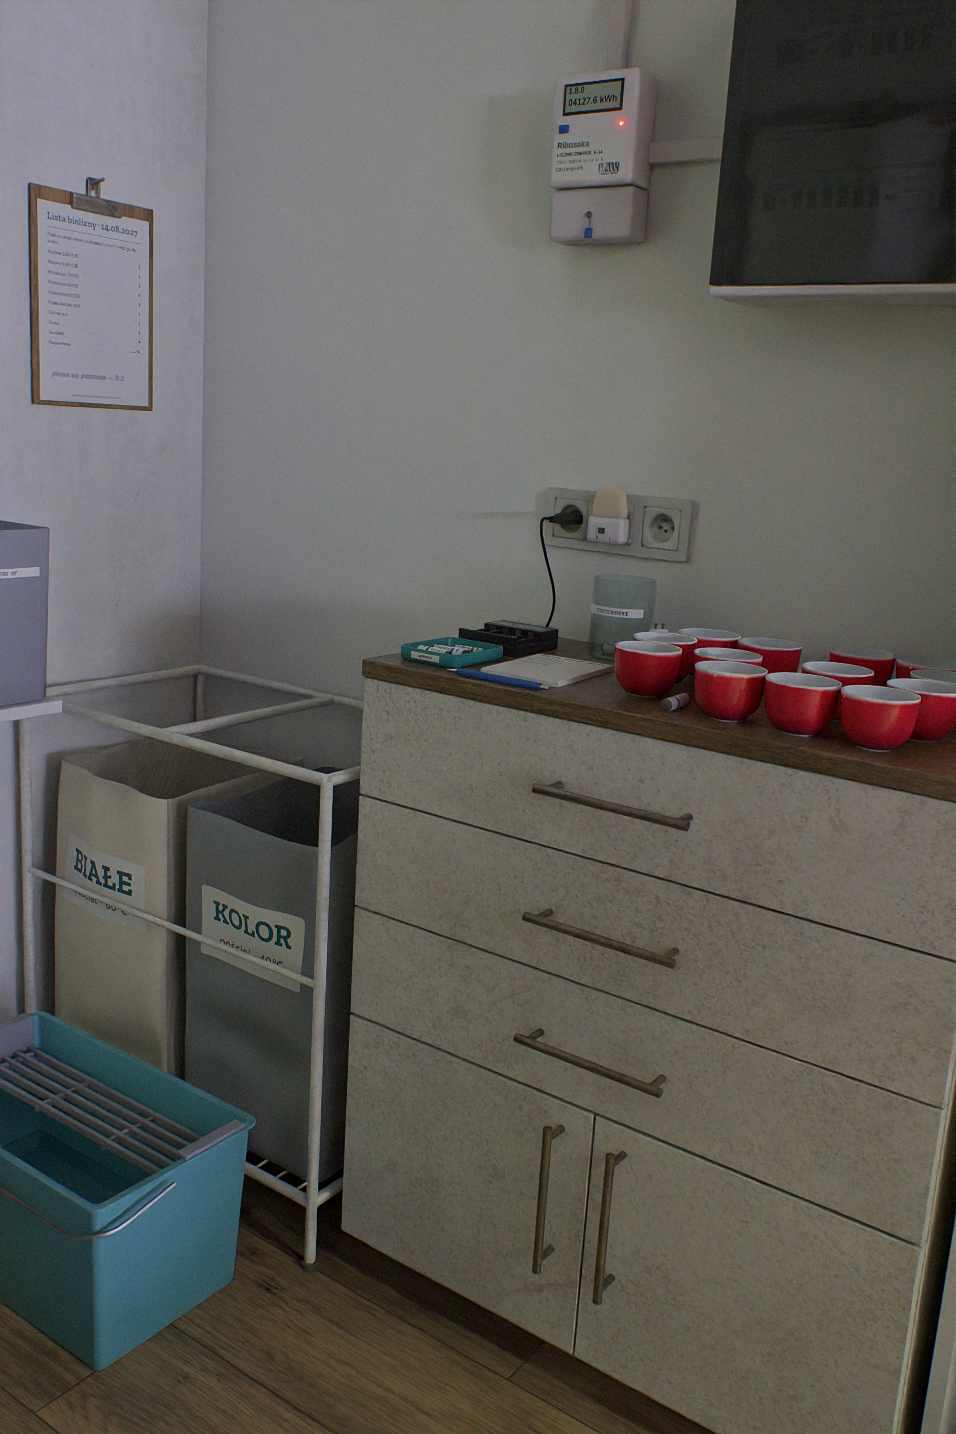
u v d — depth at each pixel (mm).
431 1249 1628
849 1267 1285
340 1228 1824
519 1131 1514
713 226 1586
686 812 1320
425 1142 1607
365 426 1958
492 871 1481
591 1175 1460
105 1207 1453
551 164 1641
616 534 1686
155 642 2165
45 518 1944
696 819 1314
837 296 1419
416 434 1903
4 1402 1469
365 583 2004
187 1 1990
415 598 1949
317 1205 1713
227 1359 1558
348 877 1701
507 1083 1514
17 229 1821
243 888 1732
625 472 1707
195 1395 1498
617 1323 1469
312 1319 1636
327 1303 1667
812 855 1245
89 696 2071
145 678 2110
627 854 1370
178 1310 1616
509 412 1801
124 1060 1791
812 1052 1275
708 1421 1414
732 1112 1339
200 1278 1638
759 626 1626
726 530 1634
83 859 1930
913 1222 1238
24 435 1889
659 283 1639
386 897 1586
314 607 2075
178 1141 1663
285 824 1988
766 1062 1307
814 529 1566
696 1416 1422
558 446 1762
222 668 2225
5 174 1791
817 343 1530
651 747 1333
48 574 1794
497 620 1865
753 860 1283
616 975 1400
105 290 1948
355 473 1984
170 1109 1742
